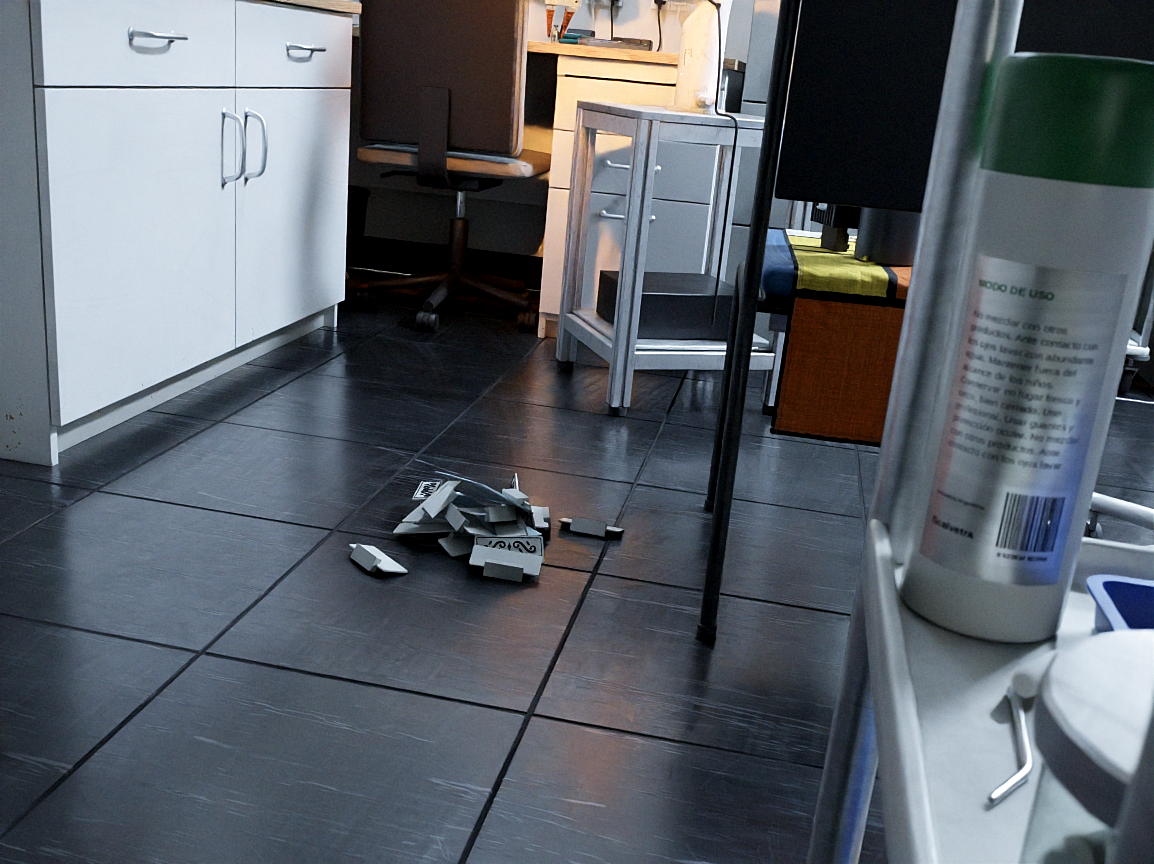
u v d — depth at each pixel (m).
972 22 0.453
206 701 1.248
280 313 2.593
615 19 3.432
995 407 0.426
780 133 1.332
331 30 2.645
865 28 1.265
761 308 1.486
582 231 2.656
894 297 1.400
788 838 1.107
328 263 2.823
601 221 2.928
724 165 2.712
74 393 1.867
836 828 0.563
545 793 1.143
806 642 1.506
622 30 3.437
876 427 1.444
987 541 0.439
